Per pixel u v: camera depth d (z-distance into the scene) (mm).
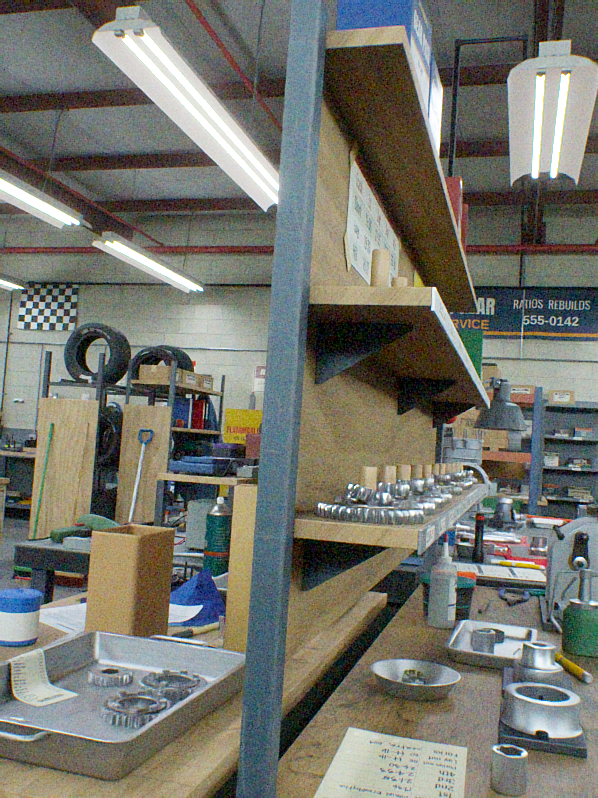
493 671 1253
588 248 9065
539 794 801
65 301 11127
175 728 887
